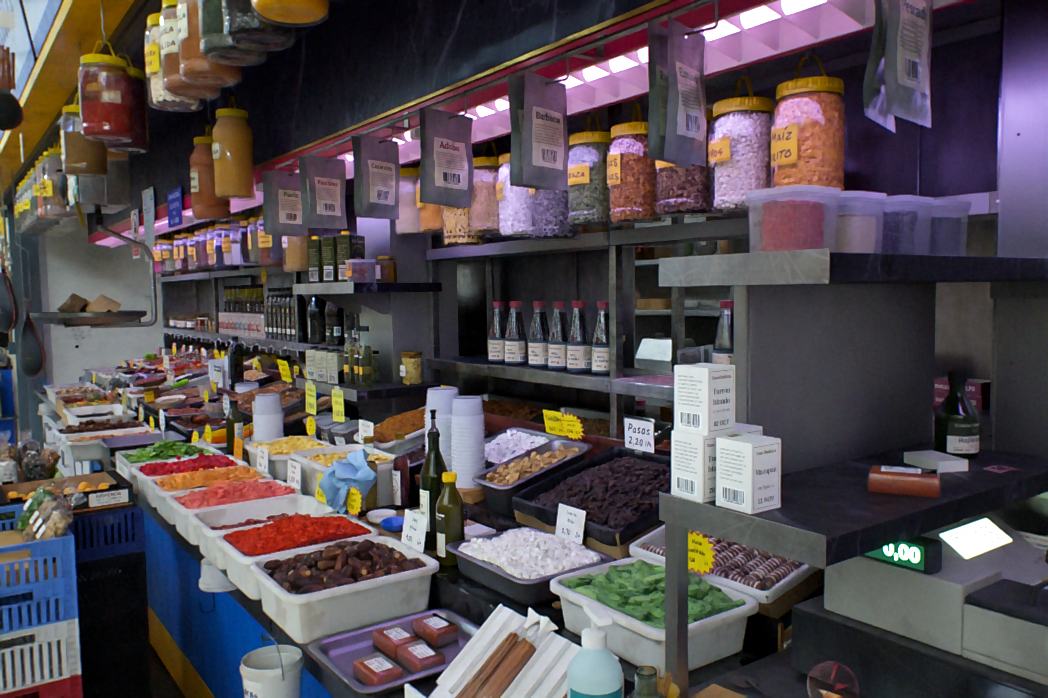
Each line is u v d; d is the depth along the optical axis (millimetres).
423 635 1707
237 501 2457
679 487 1194
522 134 1589
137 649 2873
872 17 1315
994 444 1503
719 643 1417
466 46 1984
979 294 1863
